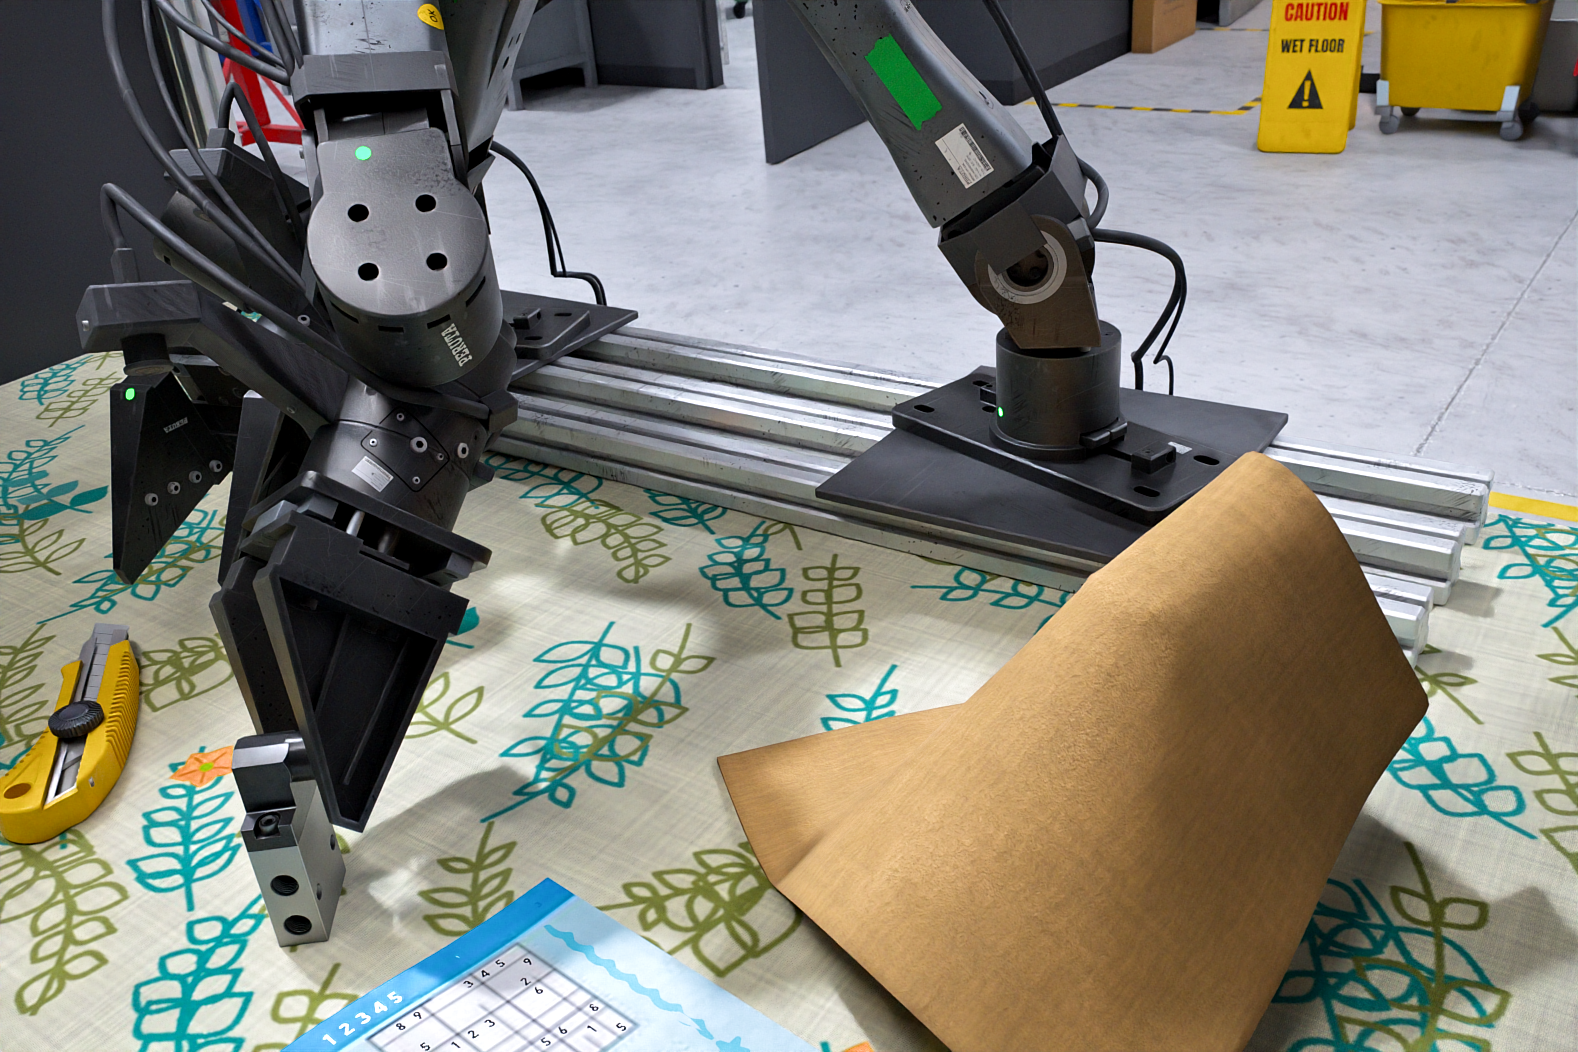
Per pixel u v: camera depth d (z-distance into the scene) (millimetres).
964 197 665
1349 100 4521
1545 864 500
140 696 677
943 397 801
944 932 413
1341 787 461
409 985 482
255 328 516
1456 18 4454
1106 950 413
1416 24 4528
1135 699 429
